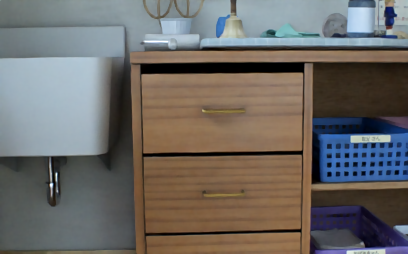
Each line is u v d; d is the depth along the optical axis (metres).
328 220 1.811
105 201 1.820
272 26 1.775
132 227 1.837
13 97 1.374
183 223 1.336
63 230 1.826
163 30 1.610
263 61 1.284
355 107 1.812
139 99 1.294
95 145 1.419
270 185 1.336
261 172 1.330
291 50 1.287
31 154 1.408
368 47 1.317
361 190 1.851
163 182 1.320
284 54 1.284
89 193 1.814
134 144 1.307
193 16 1.714
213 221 1.340
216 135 1.312
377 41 1.307
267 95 1.306
